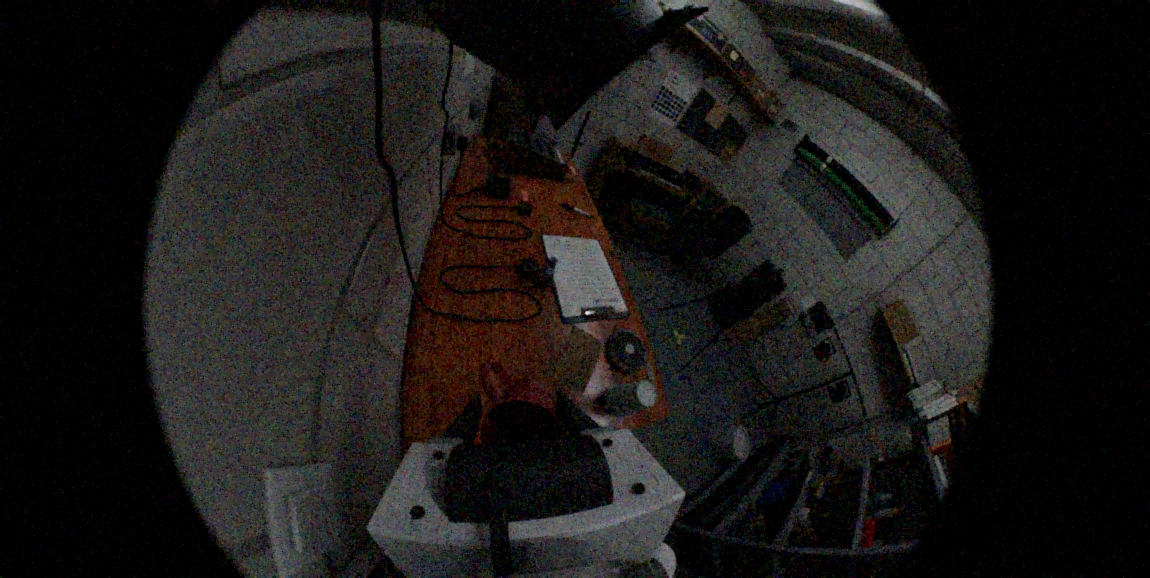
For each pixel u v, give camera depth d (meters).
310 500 0.053
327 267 0.141
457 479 0.058
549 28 0.066
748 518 0.631
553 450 0.078
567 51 0.080
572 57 0.084
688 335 2.006
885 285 0.719
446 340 0.404
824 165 1.098
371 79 0.115
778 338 1.890
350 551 0.064
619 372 0.506
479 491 0.057
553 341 0.491
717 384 1.800
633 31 0.068
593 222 0.816
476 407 0.162
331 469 0.095
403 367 0.358
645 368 0.537
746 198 2.214
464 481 0.058
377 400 0.234
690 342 1.964
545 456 0.075
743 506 0.707
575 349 0.495
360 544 0.083
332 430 0.122
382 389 0.256
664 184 2.069
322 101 0.069
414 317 0.400
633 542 0.060
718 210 2.593
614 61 0.085
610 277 0.668
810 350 1.494
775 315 1.670
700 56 1.157
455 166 0.752
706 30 0.788
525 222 0.679
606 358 0.515
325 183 0.114
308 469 0.068
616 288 0.651
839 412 1.038
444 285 0.461
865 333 0.915
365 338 0.222
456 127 0.492
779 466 0.928
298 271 0.100
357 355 0.198
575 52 0.081
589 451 0.079
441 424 0.318
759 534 0.509
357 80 0.096
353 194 0.167
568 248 0.673
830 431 0.783
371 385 0.224
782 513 0.633
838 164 0.940
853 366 0.998
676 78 1.415
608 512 0.060
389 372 0.291
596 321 0.564
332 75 0.062
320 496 0.065
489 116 1.614
